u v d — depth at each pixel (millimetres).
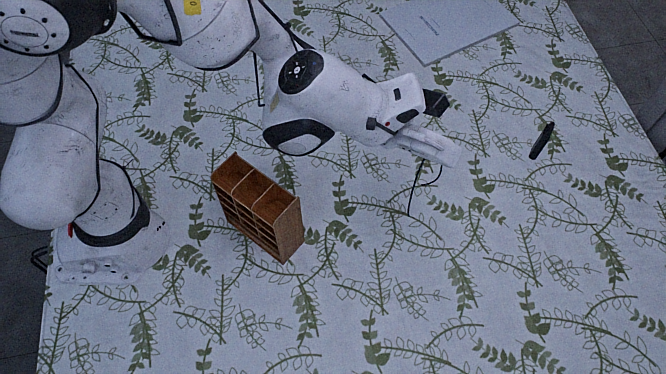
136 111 1212
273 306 972
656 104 1548
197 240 1043
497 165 1128
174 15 519
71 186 698
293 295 983
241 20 583
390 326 951
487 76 1258
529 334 942
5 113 605
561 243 1033
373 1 1398
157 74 1271
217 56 588
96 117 757
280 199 936
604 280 993
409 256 1021
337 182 1109
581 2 2535
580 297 976
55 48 477
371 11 1378
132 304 976
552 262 1012
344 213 1071
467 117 1195
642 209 1070
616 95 1225
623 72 2301
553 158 1136
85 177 725
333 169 1126
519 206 1076
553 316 958
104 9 485
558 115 1196
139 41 1329
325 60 684
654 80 2276
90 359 926
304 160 1138
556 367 912
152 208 1081
